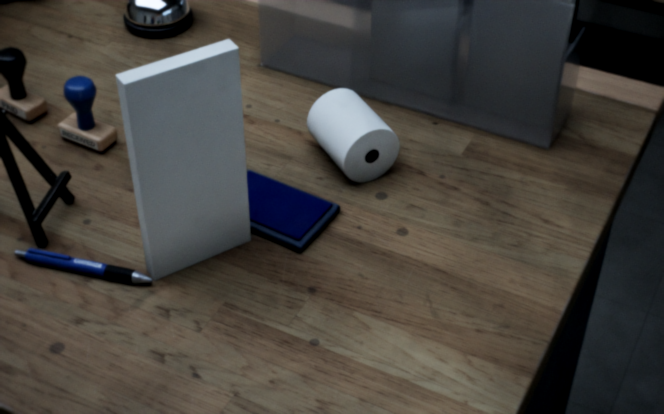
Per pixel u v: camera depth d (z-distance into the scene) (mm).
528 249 919
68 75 1141
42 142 1041
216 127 824
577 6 2688
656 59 2786
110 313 853
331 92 1003
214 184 859
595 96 1114
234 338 832
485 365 811
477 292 875
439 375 802
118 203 966
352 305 862
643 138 1054
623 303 2111
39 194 976
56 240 924
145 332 836
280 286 879
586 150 1036
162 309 857
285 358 815
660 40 2754
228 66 795
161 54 1177
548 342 831
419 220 949
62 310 855
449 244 923
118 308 858
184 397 784
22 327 840
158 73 761
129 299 866
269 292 874
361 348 824
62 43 1195
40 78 1136
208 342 828
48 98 1104
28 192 899
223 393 787
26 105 1059
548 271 896
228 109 821
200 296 869
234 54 792
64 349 821
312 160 1020
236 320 848
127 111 766
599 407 1898
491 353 821
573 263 904
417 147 1039
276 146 1038
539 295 873
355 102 991
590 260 923
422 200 972
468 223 946
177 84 777
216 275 890
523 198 975
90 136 1017
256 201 952
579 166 1015
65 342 827
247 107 1093
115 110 1087
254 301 865
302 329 840
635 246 2249
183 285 880
